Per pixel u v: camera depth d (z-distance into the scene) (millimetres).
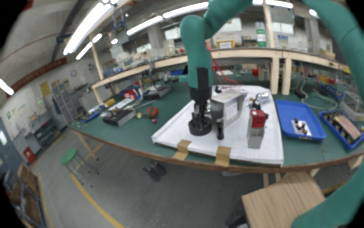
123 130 680
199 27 216
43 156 1659
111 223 650
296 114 466
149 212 796
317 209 80
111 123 757
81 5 884
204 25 219
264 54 618
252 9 3334
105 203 849
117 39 1128
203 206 801
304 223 91
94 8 440
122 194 971
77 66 3529
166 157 434
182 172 1168
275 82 685
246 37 4030
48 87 2333
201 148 399
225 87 905
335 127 251
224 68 5294
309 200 167
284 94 697
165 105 898
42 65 1821
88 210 722
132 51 6592
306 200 175
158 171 1169
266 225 182
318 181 526
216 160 378
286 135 372
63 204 667
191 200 872
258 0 729
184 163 411
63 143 2172
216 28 247
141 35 5298
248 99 658
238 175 991
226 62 926
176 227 659
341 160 146
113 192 988
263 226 183
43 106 2131
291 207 189
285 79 638
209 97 349
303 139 325
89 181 1107
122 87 5913
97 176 1194
